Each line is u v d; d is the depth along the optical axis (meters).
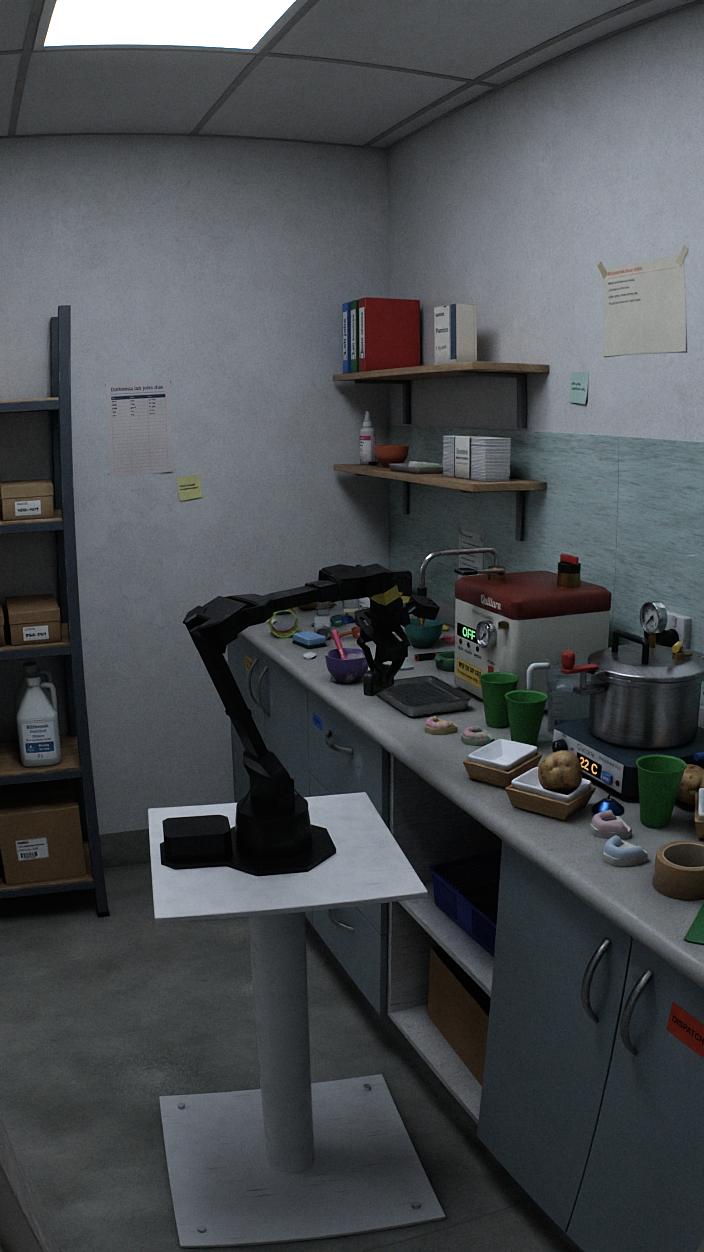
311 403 3.169
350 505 3.288
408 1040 2.047
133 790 3.180
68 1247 1.411
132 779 3.172
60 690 3.026
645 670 1.597
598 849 1.403
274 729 2.765
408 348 2.951
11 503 2.579
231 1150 1.799
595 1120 1.297
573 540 2.312
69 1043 2.179
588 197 2.091
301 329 3.108
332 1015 2.366
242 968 2.594
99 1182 1.656
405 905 2.009
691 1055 1.087
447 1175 1.726
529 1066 1.494
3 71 2.006
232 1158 1.771
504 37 1.967
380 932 2.107
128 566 3.040
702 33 1.585
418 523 3.126
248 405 3.091
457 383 2.805
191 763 3.241
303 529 3.240
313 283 3.092
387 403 3.270
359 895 1.454
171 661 3.151
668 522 1.968
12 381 2.792
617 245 2.020
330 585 1.585
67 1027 2.250
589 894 1.284
